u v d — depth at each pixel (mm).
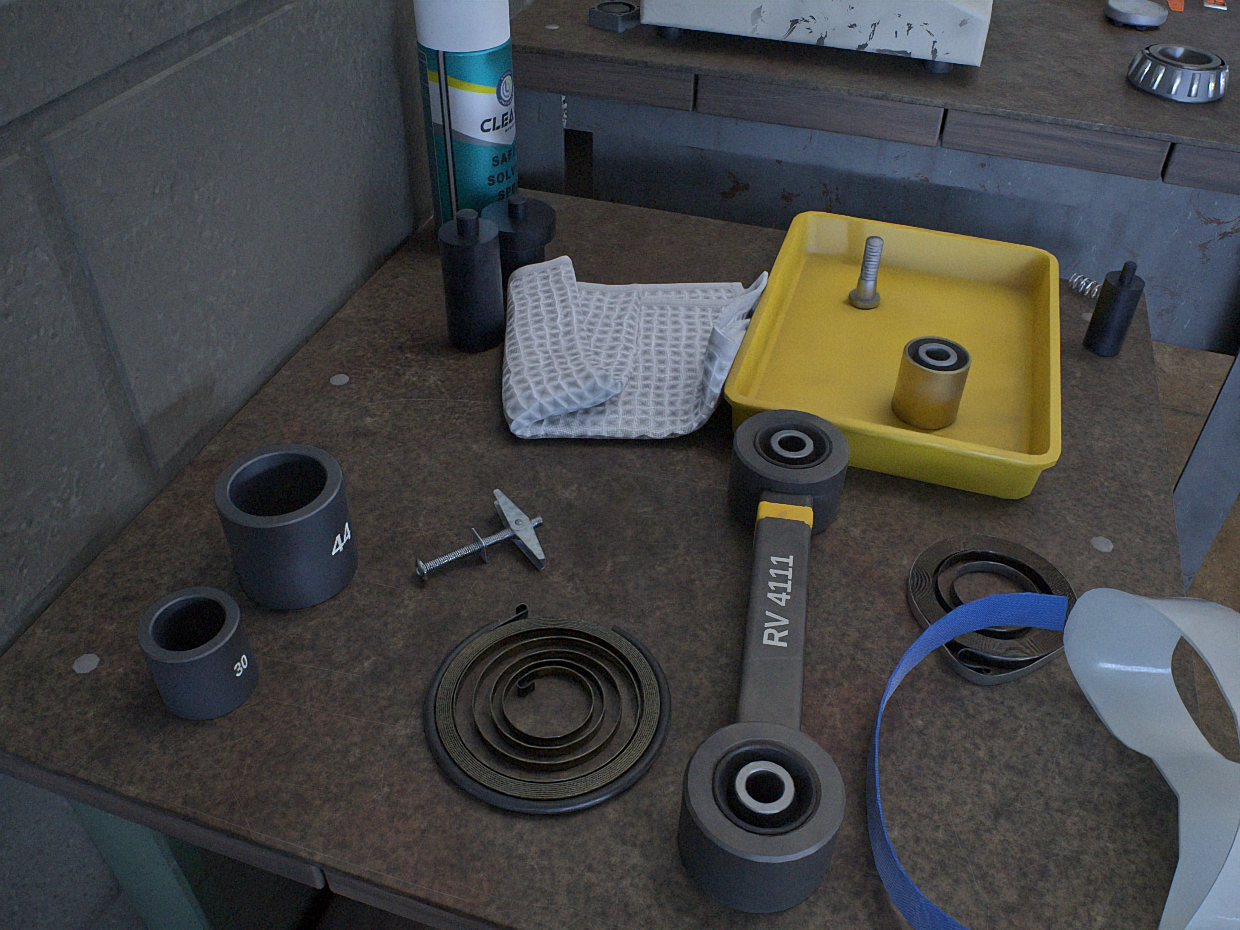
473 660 459
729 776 384
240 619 433
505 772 423
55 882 533
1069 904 382
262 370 627
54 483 476
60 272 453
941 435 590
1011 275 709
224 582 500
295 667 461
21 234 428
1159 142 703
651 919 376
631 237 770
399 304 694
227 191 554
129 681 453
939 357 591
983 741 437
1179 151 702
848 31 756
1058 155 731
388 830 402
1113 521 543
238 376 600
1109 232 825
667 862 394
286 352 649
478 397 616
